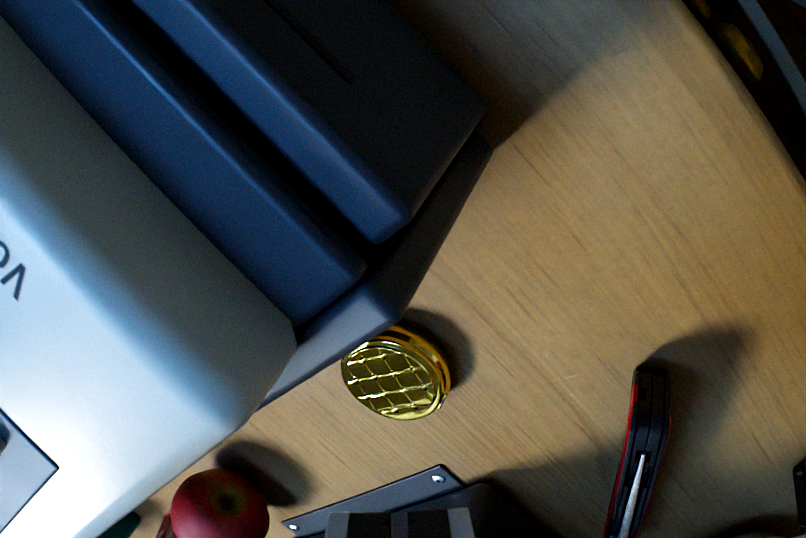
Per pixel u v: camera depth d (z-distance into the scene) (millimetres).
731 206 196
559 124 203
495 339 261
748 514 270
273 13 134
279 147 131
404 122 148
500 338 260
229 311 133
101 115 129
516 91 201
